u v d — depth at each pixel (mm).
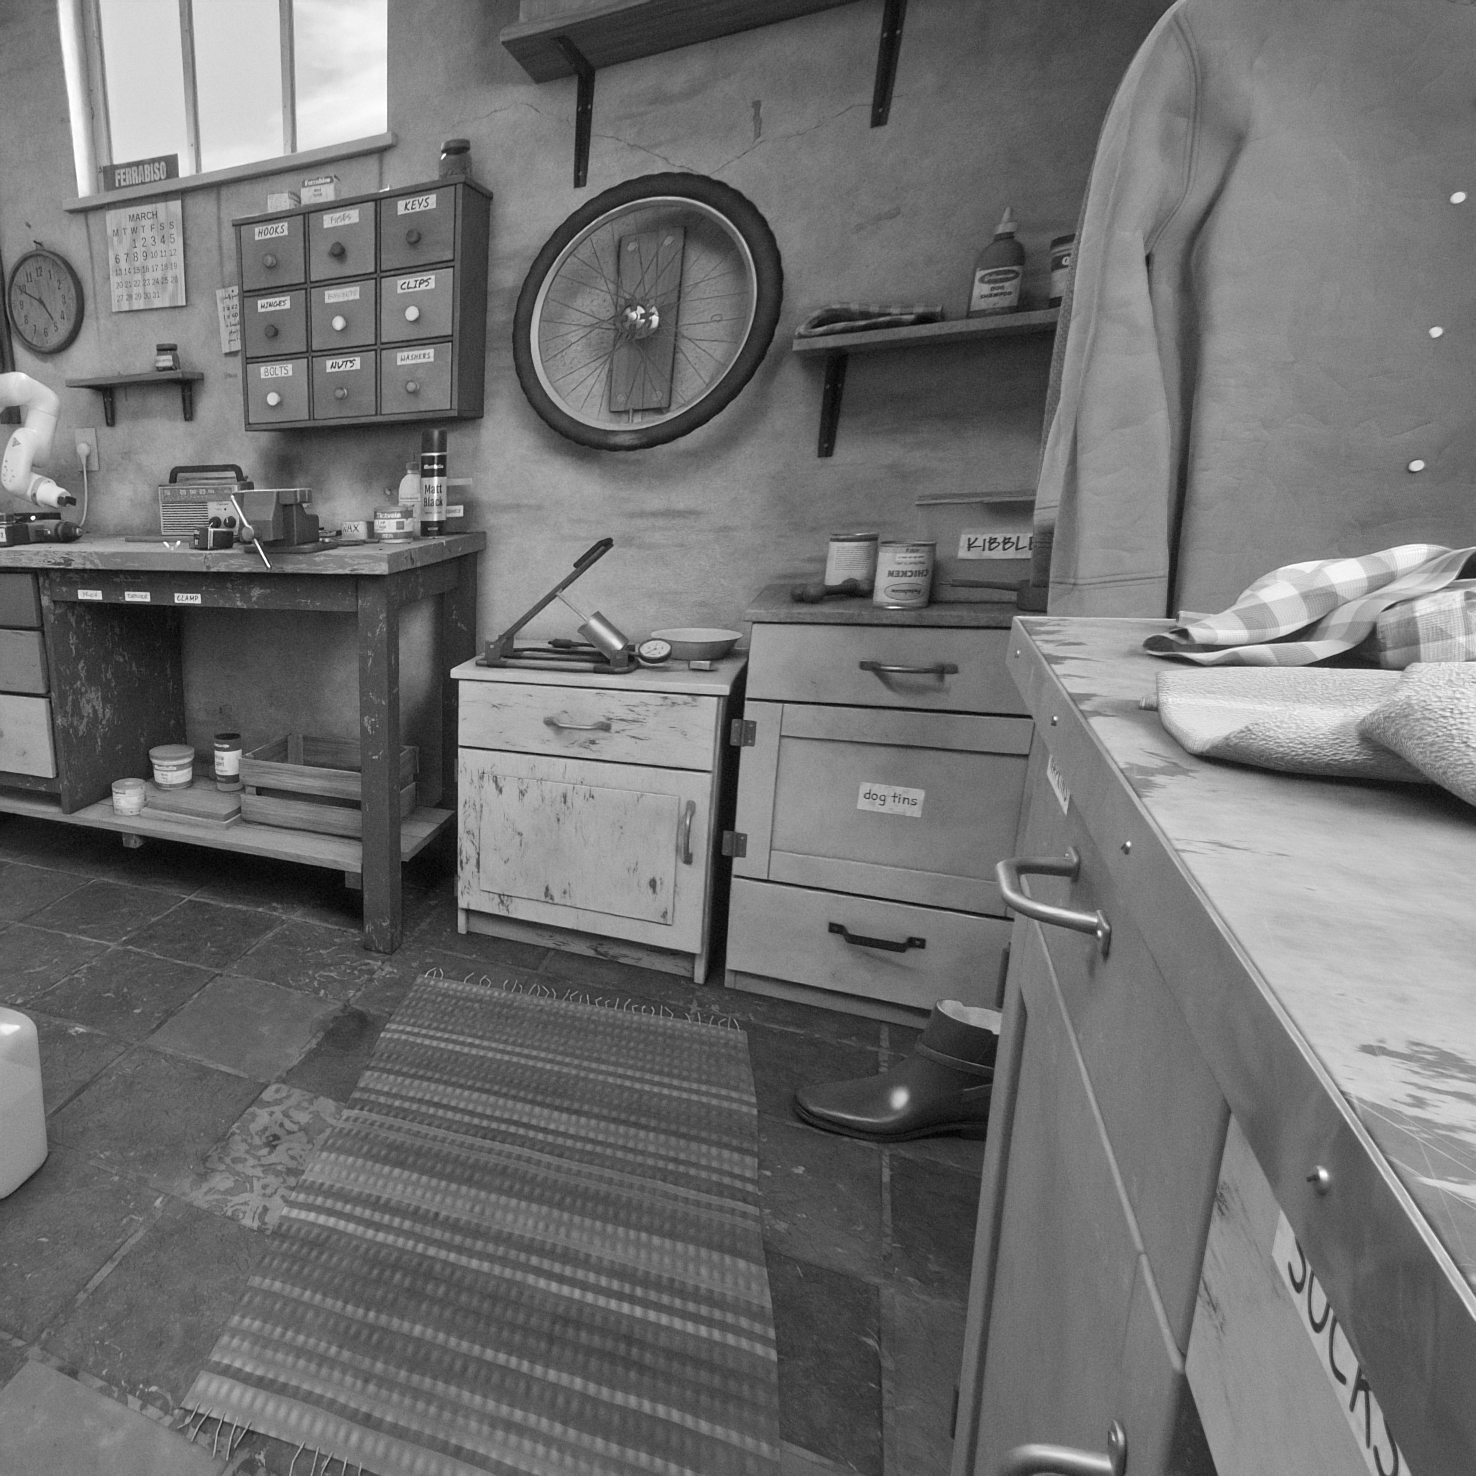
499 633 2493
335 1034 1909
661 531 2259
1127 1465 447
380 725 2081
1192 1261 387
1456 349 1025
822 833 1874
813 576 2140
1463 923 300
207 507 2569
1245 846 357
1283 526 1088
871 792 1820
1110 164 1172
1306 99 1027
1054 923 564
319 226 2292
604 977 2088
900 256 1957
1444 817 377
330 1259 1379
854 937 1851
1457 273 1020
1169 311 1102
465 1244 1398
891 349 1994
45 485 2677
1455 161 1003
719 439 2164
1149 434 1109
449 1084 1740
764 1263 1366
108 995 2085
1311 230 1027
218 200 2593
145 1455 1139
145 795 2591
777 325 2071
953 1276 1349
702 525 2217
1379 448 1049
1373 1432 255
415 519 2387
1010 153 1857
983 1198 877
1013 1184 794
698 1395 1184
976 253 1906
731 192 1963
